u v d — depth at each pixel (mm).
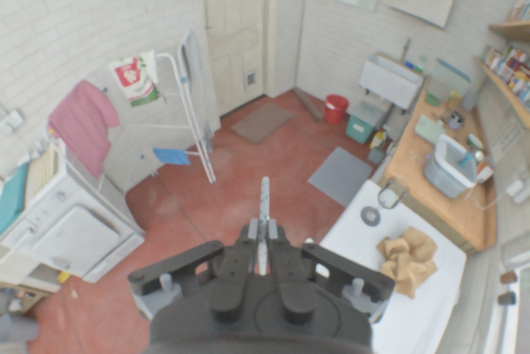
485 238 421
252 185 1606
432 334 300
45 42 469
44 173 571
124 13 735
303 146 1899
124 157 1335
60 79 653
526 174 310
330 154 1846
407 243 463
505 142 515
